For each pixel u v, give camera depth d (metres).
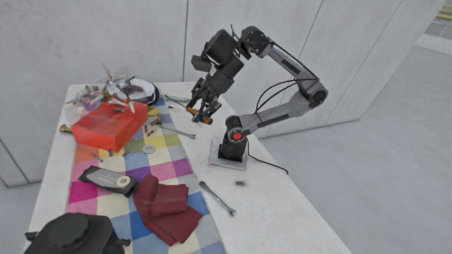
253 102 1.720
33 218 0.458
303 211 0.611
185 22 1.081
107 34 0.961
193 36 1.146
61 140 0.657
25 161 1.171
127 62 1.078
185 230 0.494
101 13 0.902
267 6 1.230
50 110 1.059
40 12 0.815
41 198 0.497
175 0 0.996
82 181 0.536
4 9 0.767
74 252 0.322
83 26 0.903
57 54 0.925
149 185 0.553
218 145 0.770
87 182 0.539
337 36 1.666
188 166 0.668
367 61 2.100
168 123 0.836
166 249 0.457
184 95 1.057
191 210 0.535
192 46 1.180
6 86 0.916
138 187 0.555
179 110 0.932
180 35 1.111
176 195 0.567
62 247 0.310
